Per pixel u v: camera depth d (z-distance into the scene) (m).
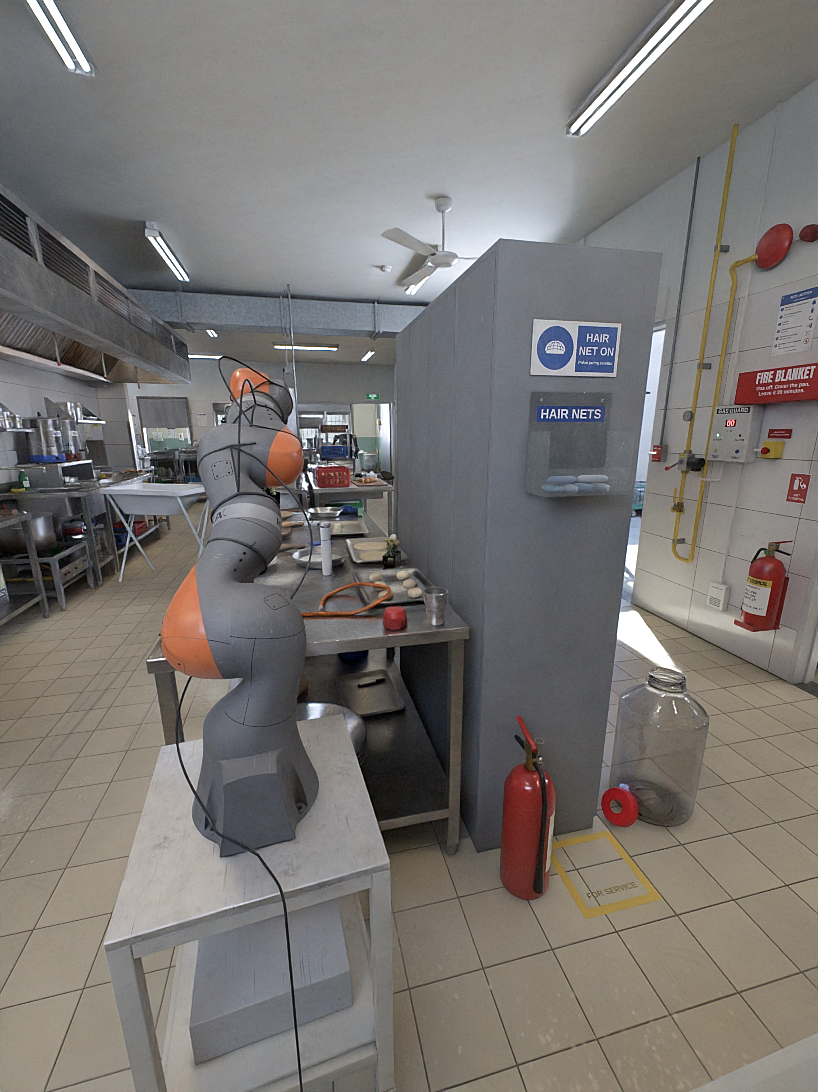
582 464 1.311
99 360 5.739
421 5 1.900
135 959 0.713
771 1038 1.103
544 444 1.270
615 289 1.209
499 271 1.132
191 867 0.799
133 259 4.651
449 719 1.444
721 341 2.906
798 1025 1.127
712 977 1.223
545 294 1.171
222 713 0.857
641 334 1.256
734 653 2.957
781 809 1.761
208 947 0.992
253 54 2.141
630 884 1.471
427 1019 1.137
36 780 1.924
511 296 1.153
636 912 1.386
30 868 1.537
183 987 1.011
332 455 7.836
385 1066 0.930
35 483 4.426
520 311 1.167
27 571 4.177
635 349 1.262
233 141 2.774
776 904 1.410
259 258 4.627
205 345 9.230
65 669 2.823
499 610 1.366
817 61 2.207
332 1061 0.903
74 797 1.833
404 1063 1.059
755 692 2.543
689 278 3.106
